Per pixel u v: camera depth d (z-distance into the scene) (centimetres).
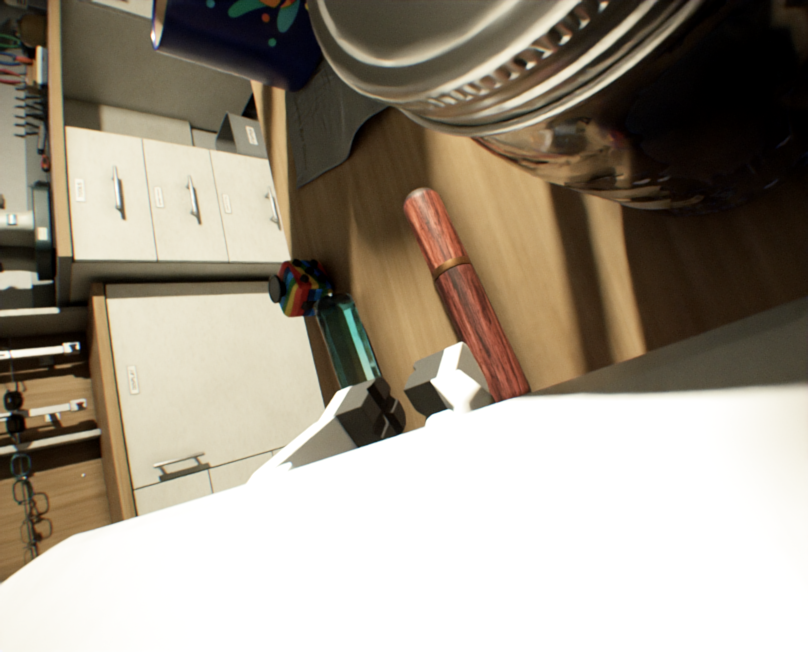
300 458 10.2
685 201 10.1
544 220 18.5
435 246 20.7
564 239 17.9
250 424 136.1
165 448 118.1
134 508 107.8
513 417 5.5
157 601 5.9
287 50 28.2
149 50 158.4
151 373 122.1
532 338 19.4
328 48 6.5
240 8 25.2
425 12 5.0
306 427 148.3
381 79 5.6
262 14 26.0
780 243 12.6
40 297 142.4
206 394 130.3
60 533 124.0
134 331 122.7
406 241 25.2
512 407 5.8
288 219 35.9
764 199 12.8
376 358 28.2
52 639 6.4
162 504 113.0
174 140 192.1
